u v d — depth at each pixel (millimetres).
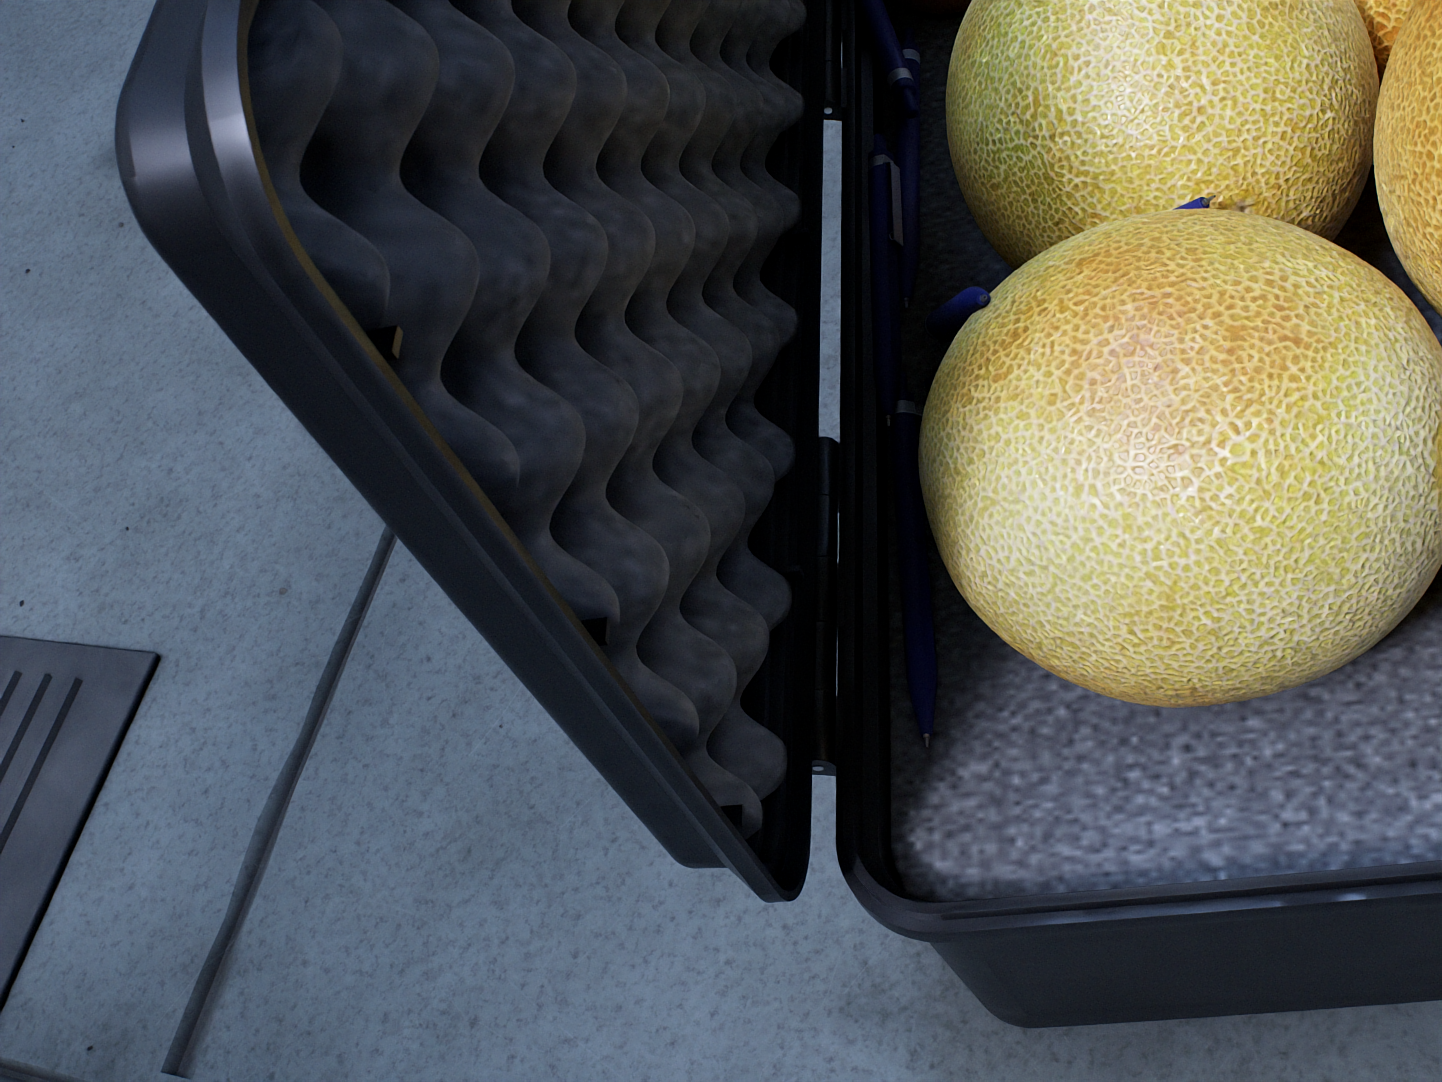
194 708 748
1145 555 382
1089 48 449
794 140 595
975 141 487
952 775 476
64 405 897
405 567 757
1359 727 447
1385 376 376
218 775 723
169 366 887
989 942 464
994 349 411
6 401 915
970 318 440
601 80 380
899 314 563
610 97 381
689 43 516
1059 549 394
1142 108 443
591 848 648
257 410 846
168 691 758
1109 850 450
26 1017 682
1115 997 513
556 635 309
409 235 282
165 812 720
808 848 449
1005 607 420
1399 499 376
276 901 677
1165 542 379
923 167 615
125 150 233
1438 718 442
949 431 421
